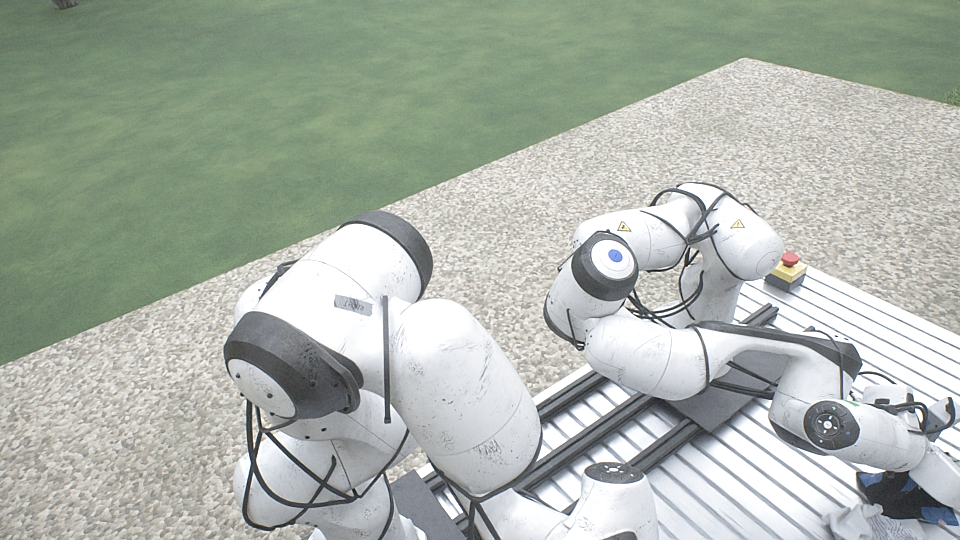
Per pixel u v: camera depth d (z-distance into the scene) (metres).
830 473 1.115
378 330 0.500
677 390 0.903
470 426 0.494
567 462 1.170
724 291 1.130
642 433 1.220
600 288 0.883
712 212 1.081
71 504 2.123
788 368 0.957
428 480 1.148
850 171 3.389
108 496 2.129
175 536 1.979
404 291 0.543
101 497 2.135
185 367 2.631
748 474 1.125
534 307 2.719
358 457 0.752
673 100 4.420
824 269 2.738
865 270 2.705
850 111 4.001
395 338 0.488
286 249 3.312
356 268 0.513
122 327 2.899
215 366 2.618
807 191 3.267
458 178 3.777
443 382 0.478
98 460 2.268
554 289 0.976
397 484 1.137
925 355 1.311
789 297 1.499
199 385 2.535
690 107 4.294
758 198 3.258
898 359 1.309
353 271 0.511
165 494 2.112
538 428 0.548
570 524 0.659
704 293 1.151
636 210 1.035
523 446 0.526
